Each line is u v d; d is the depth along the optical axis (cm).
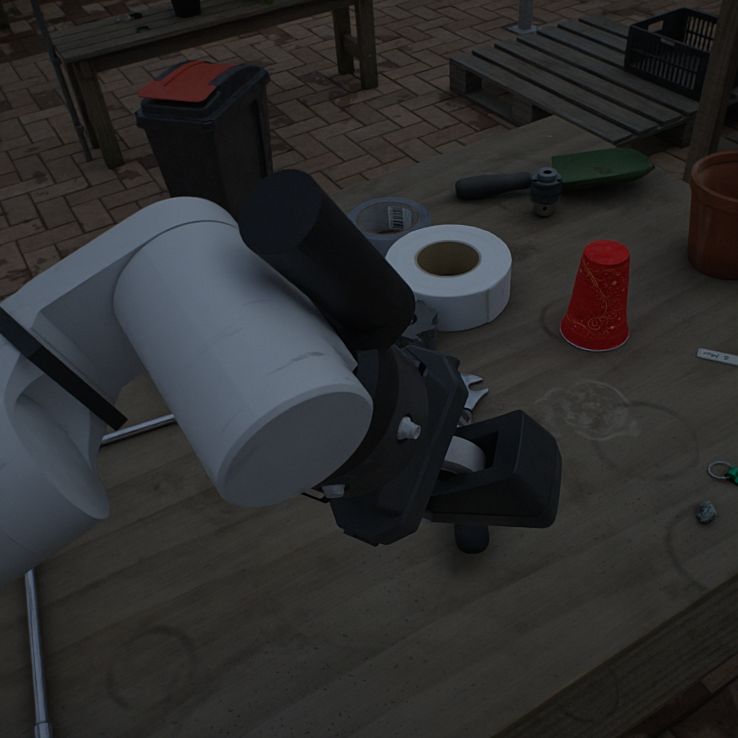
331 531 73.0
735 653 119.1
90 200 289.3
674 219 107.5
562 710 113.9
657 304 94.2
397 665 62.9
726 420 79.7
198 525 74.7
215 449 26.1
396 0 431.5
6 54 412.7
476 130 308.9
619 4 401.3
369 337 33.9
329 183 285.4
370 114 325.9
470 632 64.5
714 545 69.0
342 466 35.2
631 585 66.6
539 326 92.7
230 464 25.9
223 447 25.8
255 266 29.9
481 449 52.7
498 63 320.7
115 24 295.3
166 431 84.3
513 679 61.3
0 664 65.5
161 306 28.5
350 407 27.7
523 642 63.5
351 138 310.8
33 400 31.4
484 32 386.0
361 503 41.6
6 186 302.5
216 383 26.4
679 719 136.6
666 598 65.5
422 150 298.9
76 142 326.5
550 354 89.0
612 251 84.0
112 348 32.9
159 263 29.2
